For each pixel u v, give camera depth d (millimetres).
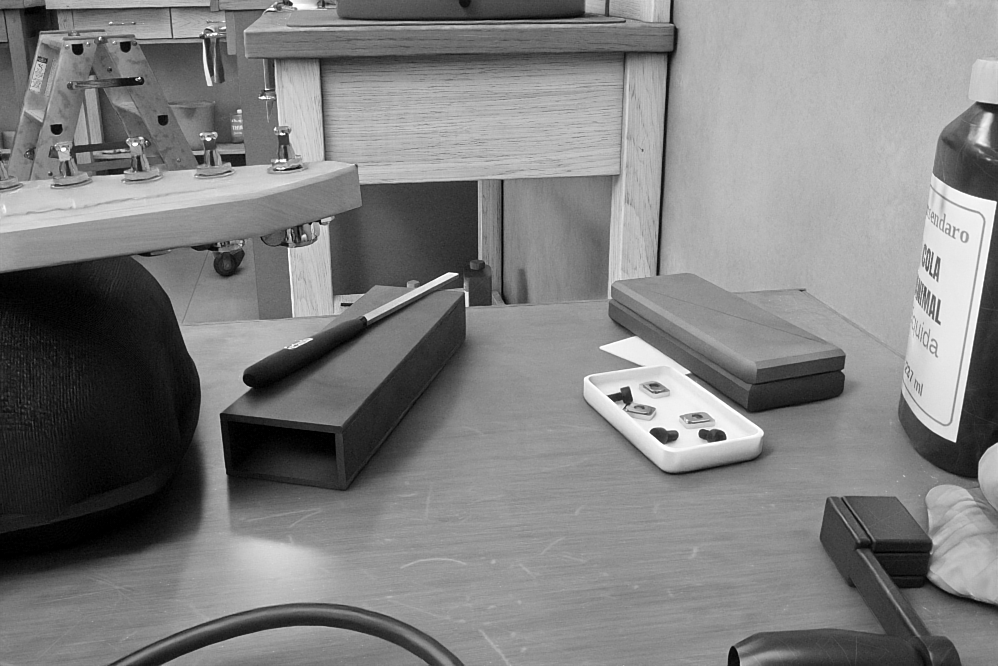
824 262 842
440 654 250
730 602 293
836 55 799
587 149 1208
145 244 297
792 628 281
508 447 390
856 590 298
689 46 1116
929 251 372
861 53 762
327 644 275
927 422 372
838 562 305
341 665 267
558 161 1207
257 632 280
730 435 390
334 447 383
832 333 511
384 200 2458
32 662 267
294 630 281
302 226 333
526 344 497
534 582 303
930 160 683
